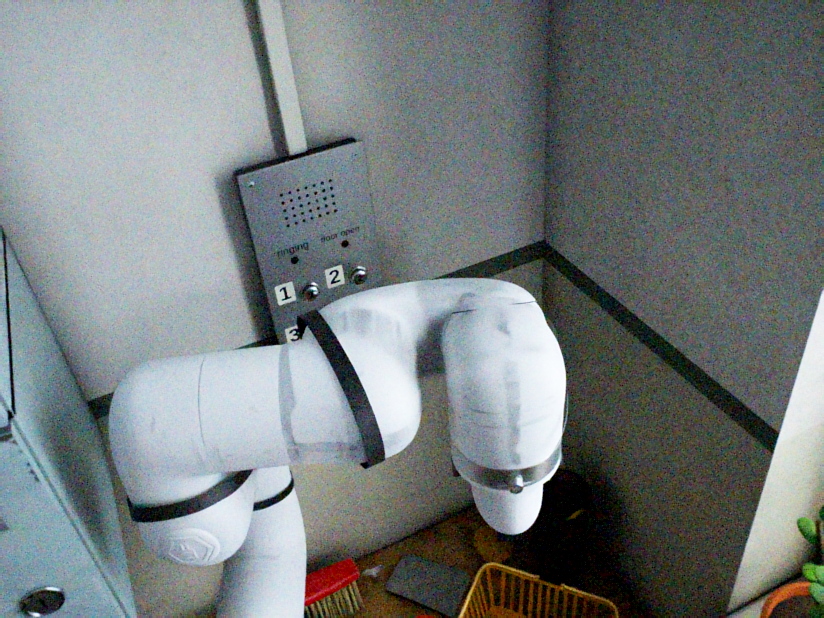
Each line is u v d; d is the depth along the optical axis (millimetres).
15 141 581
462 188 786
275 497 698
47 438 498
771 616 690
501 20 703
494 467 494
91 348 701
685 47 572
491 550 991
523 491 507
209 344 755
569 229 814
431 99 716
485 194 804
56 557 488
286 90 636
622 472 883
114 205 640
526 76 747
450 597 976
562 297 878
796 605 695
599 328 824
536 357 456
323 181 688
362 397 455
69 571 499
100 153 612
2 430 427
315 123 678
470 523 1072
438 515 1072
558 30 714
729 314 625
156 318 714
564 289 867
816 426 638
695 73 572
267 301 757
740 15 516
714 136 575
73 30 558
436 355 542
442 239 811
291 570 707
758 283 583
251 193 664
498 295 509
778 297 569
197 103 624
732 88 543
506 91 747
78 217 632
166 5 576
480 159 777
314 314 510
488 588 990
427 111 721
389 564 1032
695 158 602
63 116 586
